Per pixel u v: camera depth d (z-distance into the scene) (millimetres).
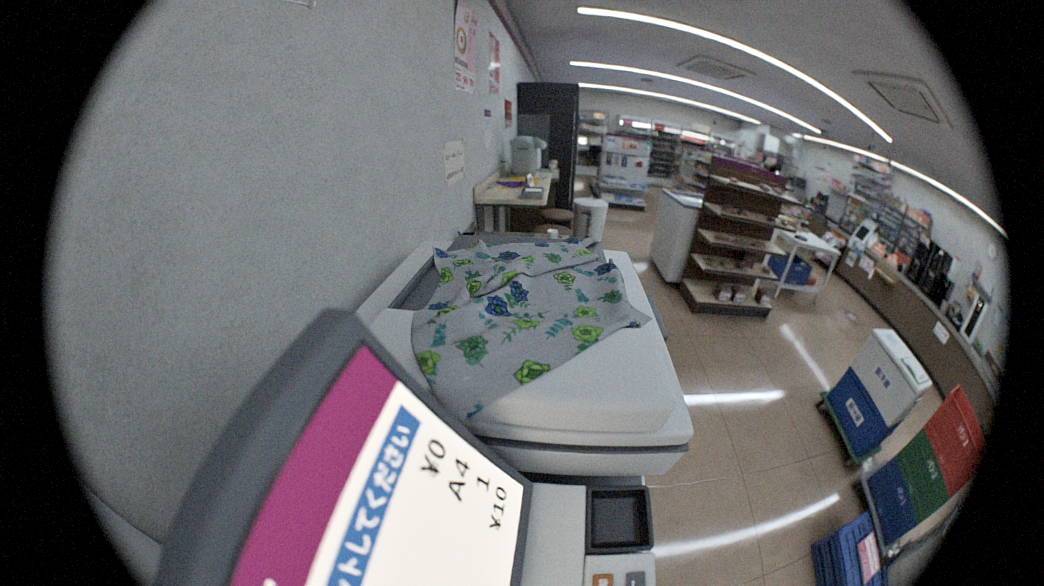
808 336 1957
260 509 85
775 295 2481
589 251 714
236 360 322
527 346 381
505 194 1776
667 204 2602
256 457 101
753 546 723
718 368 1742
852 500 641
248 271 349
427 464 222
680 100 5980
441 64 936
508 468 333
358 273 694
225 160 254
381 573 127
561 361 359
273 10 192
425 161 999
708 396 1547
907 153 1161
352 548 122
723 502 968
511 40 2114
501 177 2332
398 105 732
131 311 120
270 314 407
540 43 2924
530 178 1808
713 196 2051
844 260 2999
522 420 336
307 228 489
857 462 750
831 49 741
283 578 69
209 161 223
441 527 199
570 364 357
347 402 177
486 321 422
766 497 917
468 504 242
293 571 78
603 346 384
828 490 786
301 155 426
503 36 1805
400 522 168
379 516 155
